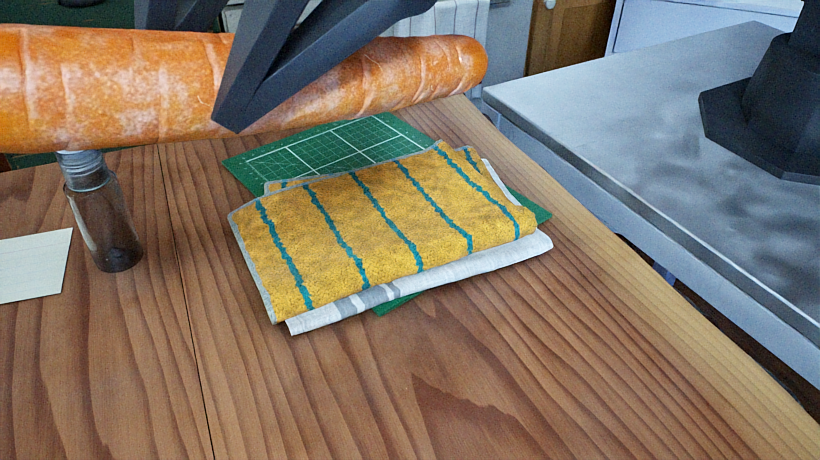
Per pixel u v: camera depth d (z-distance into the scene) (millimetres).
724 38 800
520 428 341
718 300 475
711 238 474
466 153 531
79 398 352
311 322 390
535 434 338
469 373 370
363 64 203
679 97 663
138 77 161
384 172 502
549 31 1935
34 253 450
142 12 188
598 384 365
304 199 471
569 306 415
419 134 586
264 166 539
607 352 384
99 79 157
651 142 587
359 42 174
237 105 170
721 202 511
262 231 447
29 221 481
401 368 373
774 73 558
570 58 2035
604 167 551
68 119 156
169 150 565
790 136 559
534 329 399
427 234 438
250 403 352
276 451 328
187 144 574
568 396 358
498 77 1926
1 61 146
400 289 409
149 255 451
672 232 494
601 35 2029
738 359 381
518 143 650
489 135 593
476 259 434
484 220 440
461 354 382
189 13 198
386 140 577
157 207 497
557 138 590
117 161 550
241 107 171
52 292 418
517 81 688
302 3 154
